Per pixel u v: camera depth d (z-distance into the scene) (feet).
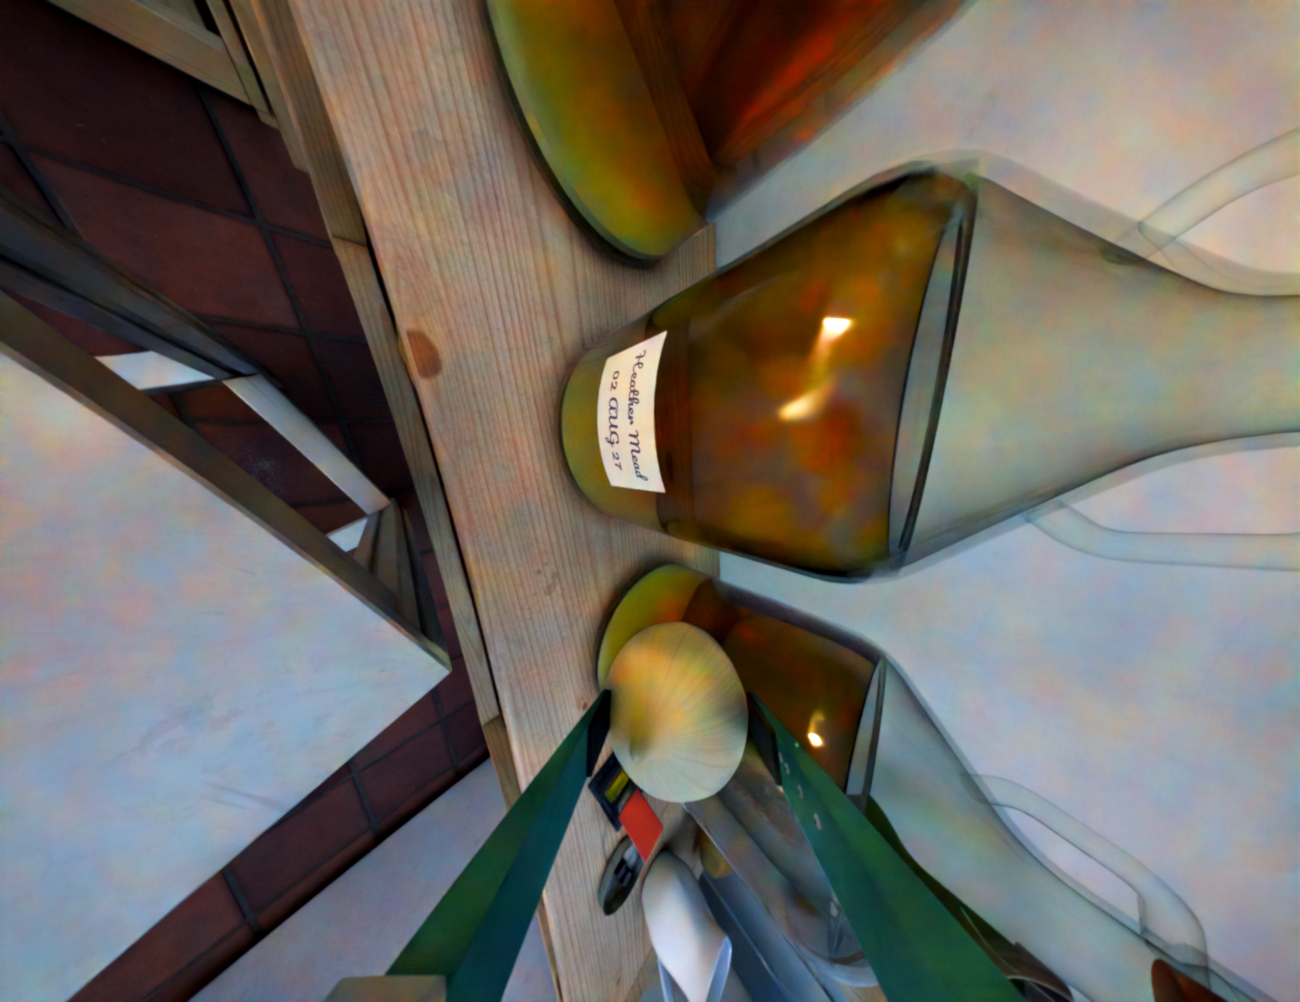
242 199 1.561
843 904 0.216
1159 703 0.657
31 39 1.292
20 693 0.305
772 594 1.250
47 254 0.612
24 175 1.289
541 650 0.795
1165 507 0.597
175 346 0.992
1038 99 0.605
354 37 0.466
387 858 2.111
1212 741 0.633
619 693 0.427
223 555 0.357
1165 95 0.536
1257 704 0.595
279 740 0.409
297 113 1.073
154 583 0.334
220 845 0.394
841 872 0.214
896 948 0.167
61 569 0.305
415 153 0.515
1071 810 0.785
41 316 1.318
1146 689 0.663
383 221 0.496
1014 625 0.763
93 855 0.343
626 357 0.491
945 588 0.837
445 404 0.577
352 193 1.358
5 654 0.298
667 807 1.348
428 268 0.538
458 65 0.543
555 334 0.708
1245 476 0.549
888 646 0.974
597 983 1.148
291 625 0.398
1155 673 0.650
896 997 0.172
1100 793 0.745
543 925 1.480
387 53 0.487
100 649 0.323
